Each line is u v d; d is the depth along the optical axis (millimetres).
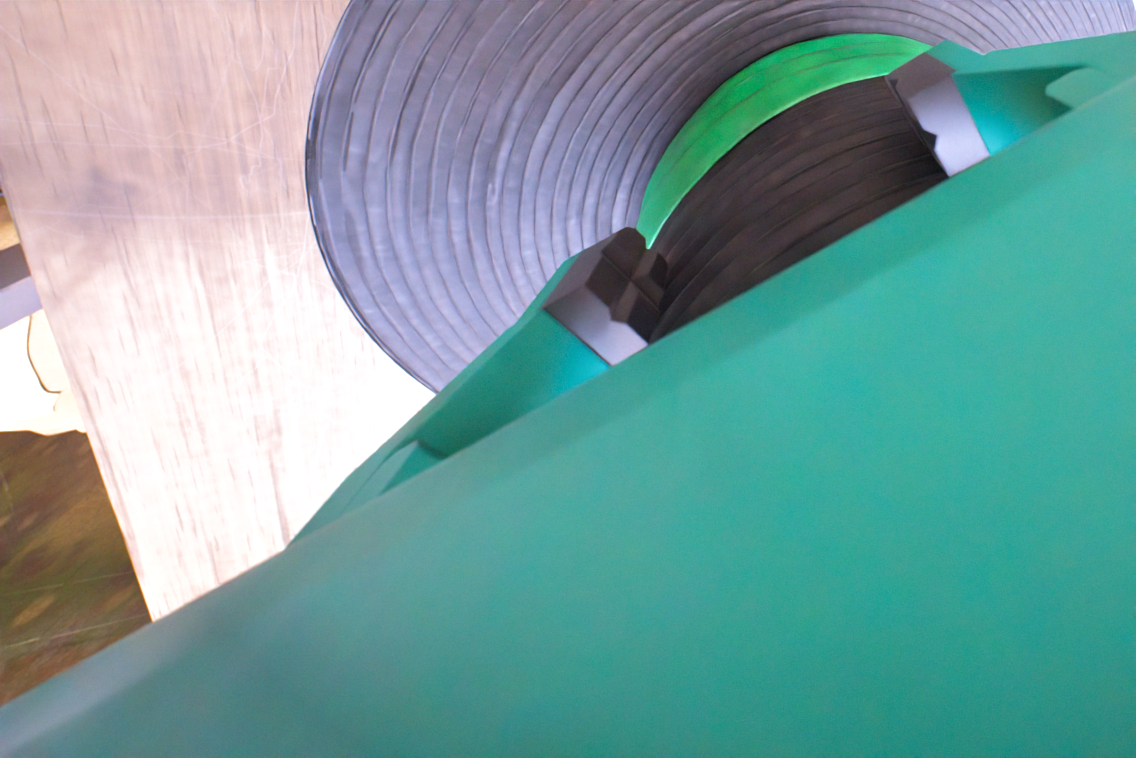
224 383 123
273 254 116
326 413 136
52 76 91
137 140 99
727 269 67
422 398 145
